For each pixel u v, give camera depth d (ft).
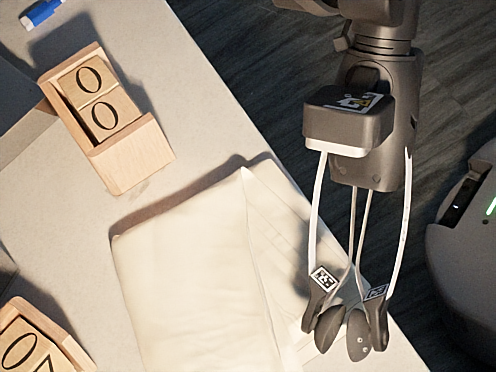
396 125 2.811
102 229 3.668
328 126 2.620
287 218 3.478
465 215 5.661
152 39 4.037
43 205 3.774
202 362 3.255
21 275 3.651
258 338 3.267
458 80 6.742
